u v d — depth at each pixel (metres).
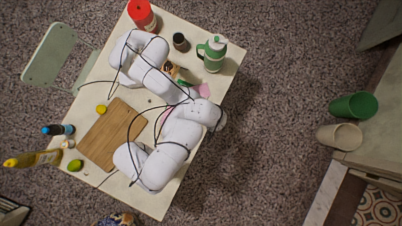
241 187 1.704
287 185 1.702
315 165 1.712
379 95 1.587
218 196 1.700
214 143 1.731
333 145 1.517
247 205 1.693
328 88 1.756
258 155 1.721
